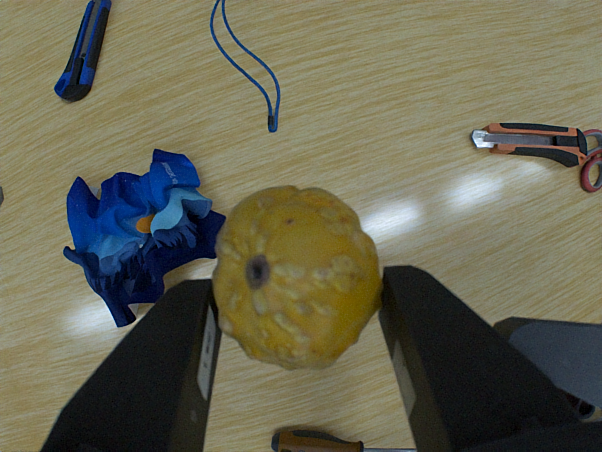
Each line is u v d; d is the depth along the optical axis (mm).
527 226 335
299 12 346
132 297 299
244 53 344
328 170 338
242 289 99
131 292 304
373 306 115
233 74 343
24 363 330
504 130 321
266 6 347
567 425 52
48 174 340
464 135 340
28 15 350
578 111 341
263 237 97
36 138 342
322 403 328
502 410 64
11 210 338
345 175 338
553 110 341
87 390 76
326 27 345
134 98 343
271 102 342
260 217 101
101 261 311
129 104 342
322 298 90
